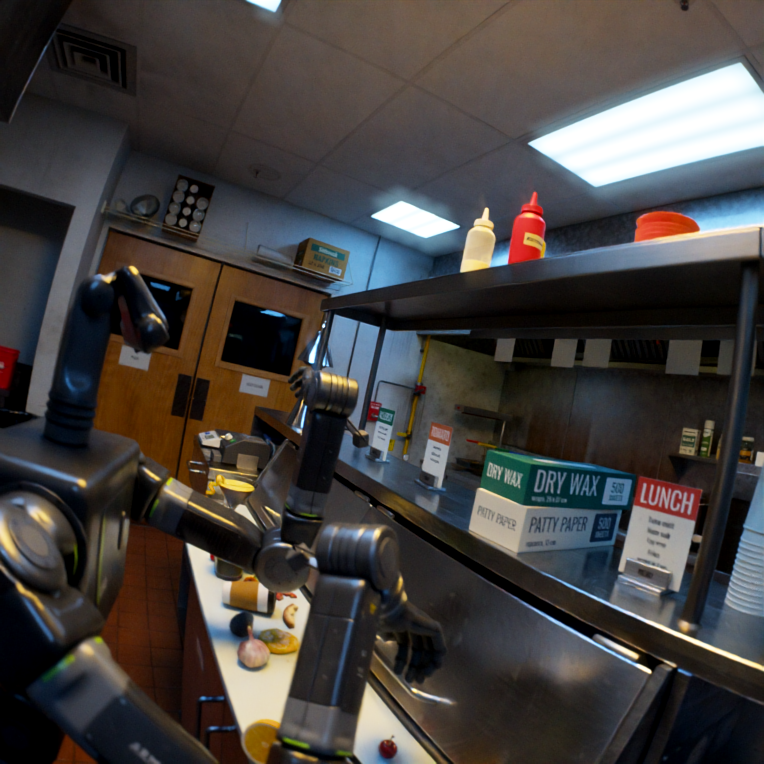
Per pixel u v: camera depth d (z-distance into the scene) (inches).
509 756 19.32
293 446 63.79
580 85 70.02
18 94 51.96
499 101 79.42
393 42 68.14
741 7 45.12
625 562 26.67
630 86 66.92
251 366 335.58
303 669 15.17
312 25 65.94
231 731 26.64
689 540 24.04
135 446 24.17
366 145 104.63
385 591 18.77
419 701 25.01
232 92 88.25
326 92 85.14
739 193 86.19
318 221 157.11
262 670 26.37
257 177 133.74
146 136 112.90
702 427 125.53
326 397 30.19
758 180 80.73
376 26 64.81
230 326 327.18
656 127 75.32
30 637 9.63
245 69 79.65
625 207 108.23
